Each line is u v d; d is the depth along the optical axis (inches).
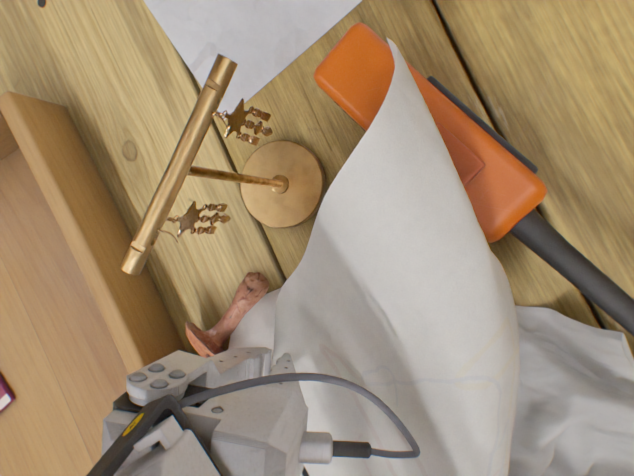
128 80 14.27
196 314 13.90
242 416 7.96
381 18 12.36
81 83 14.67
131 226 14.37
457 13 11.89
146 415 6.90
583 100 11.25
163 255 14.13
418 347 8.88
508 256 11.71
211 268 13.74
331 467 10.89
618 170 11.11
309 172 12.66
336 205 8.56
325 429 11.09
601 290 9.40
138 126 14.23
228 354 10.82
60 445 14.70
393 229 8.24
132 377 8.51
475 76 11.83
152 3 13.98
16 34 15.18
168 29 13.88
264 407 8.25
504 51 11.64
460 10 11.88
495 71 11.70
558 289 11.46
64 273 14.56
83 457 14.51
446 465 9.03
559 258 9.55
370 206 8.18
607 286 9.39
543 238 9.60
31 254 14.84
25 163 14.81
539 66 11.46
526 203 9.50
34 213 14.78
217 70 8.25
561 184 11.40
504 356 8.80
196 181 13.80
